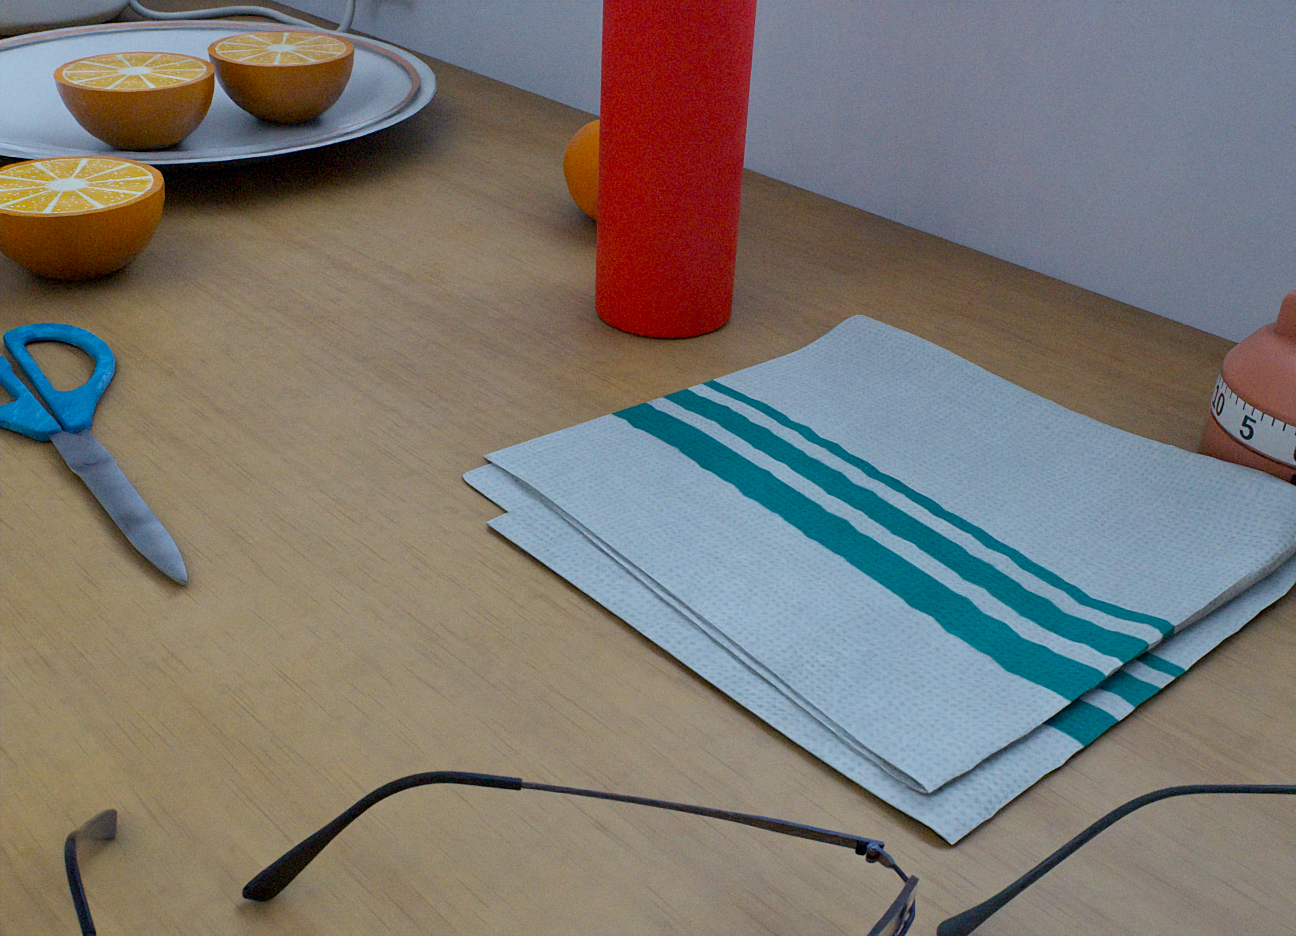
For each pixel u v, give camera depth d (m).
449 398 0.493
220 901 0.294
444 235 0.626
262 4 0.994
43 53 0.781
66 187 0.554
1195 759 0.346
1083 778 0.339
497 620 0.382
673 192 0.511
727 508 0.430
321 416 0.477
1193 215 0.565
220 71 0.702
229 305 0.552
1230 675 0.376
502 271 0.594
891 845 0.317
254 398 0.486
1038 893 0.306
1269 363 0.431
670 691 0.360
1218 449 0.449
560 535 0.416
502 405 0.490
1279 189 0.537
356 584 0.394
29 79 0.758
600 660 0.369
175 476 0.439
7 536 0.407
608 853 0.311
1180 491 0.438
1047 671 0.363
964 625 0.383
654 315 0.537
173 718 0.342
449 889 0.300
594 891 0.301
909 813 0.322
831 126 0.684
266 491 0.434
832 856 0.313
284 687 0.354
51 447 0.451
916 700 0.354
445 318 0.550
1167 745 0.350
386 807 0.320
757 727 0.349
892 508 0.434
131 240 0.551
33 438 0.453
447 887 0.300
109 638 0.368
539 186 0.688
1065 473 0.457
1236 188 0.549
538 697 0.355
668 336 0.541
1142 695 0.362
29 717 0.340
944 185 0.648
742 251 0.626
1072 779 0.338
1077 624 0.383
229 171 0.687
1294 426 0.421
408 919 0.292
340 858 0.306
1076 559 0.414
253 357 0.513
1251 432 0.433
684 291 0.532
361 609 0.384
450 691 0.356
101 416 0.470
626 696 0.357
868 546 0.415
